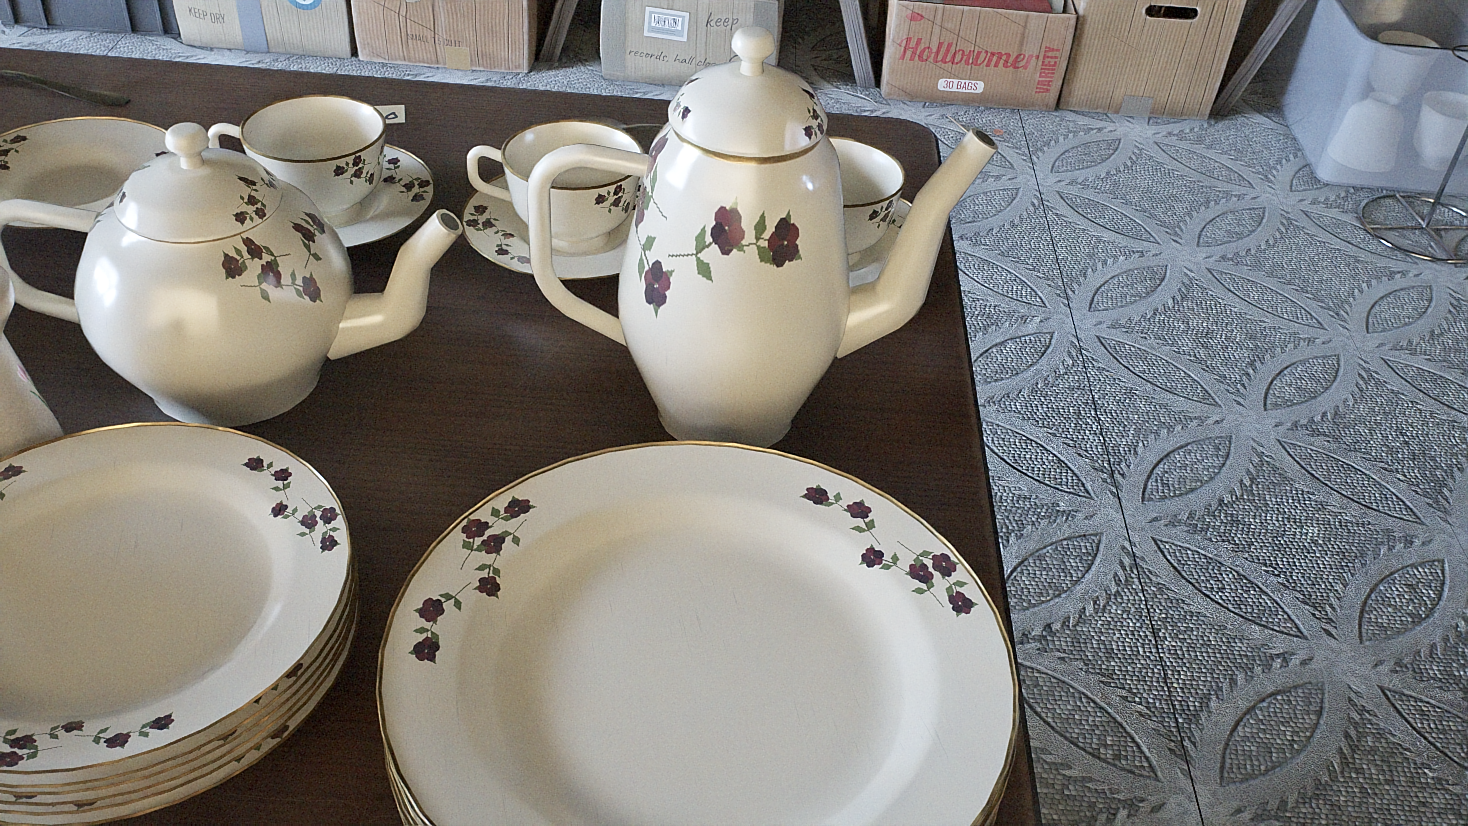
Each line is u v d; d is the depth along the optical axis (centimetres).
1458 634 170.2
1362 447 198.2
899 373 82.2
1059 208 246.5
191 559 61.4
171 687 55.7
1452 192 261.0
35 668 56.1
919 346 84.5
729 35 266.7
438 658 56.1
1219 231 243.8
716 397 70.3
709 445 67.1
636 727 55.7
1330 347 217.6
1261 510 186.0
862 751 55.5
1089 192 251.8
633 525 64.1
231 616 58.9
